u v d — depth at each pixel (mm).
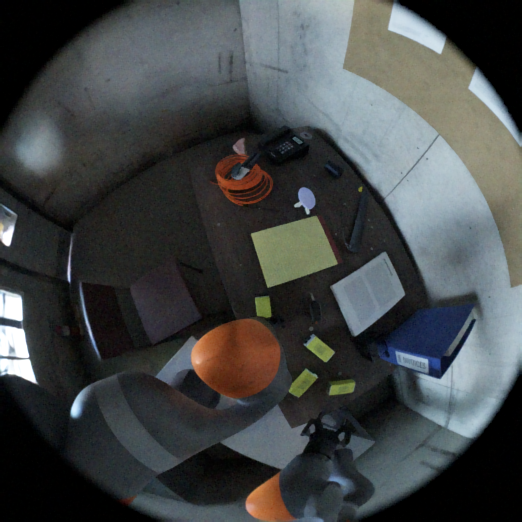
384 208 677
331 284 561
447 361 179
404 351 319
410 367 282
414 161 392
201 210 675
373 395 912
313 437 222
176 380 505
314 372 454
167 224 1500
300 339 511
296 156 729
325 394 435
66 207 1317
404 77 173
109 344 476
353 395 419
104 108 731
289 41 430
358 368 456
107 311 577
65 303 1169
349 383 413
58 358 655
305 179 702
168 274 860
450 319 259
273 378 185
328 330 513
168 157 1829
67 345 910
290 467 128
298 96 795
